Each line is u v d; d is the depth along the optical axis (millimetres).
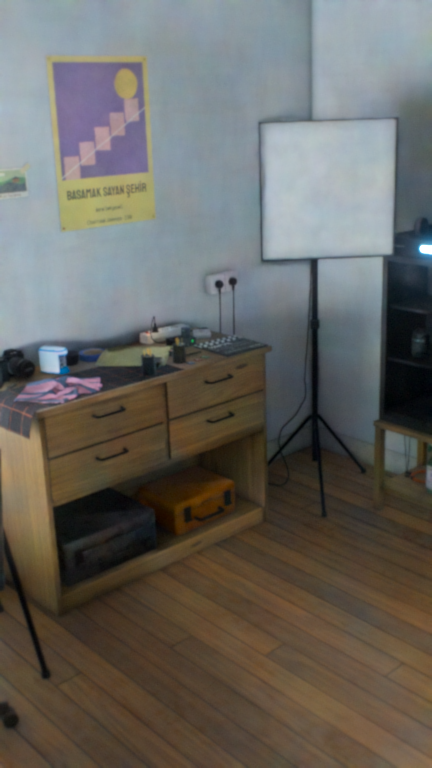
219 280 3902
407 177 3834
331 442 4552
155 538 3466
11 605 3252
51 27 3172
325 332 4414
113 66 3375
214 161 3813
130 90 3448
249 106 3881
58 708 2687
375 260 4071
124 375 3251
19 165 3201
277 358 4344
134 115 3485
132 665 2880
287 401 4461
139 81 3468
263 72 3895
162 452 3328
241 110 3855
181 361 3371
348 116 3998
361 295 4183
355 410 4382
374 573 3384
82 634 3059
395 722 2577
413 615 3103
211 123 3758
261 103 3925
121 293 3626
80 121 3328
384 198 3383
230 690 2742
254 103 3897
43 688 2782
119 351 3567
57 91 3238
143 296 3706
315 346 3919
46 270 3367
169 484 3728
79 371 3319
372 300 4139
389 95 3807
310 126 3293
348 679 2774
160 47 3504
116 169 3481
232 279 3945
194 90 3661
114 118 3426
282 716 2619
